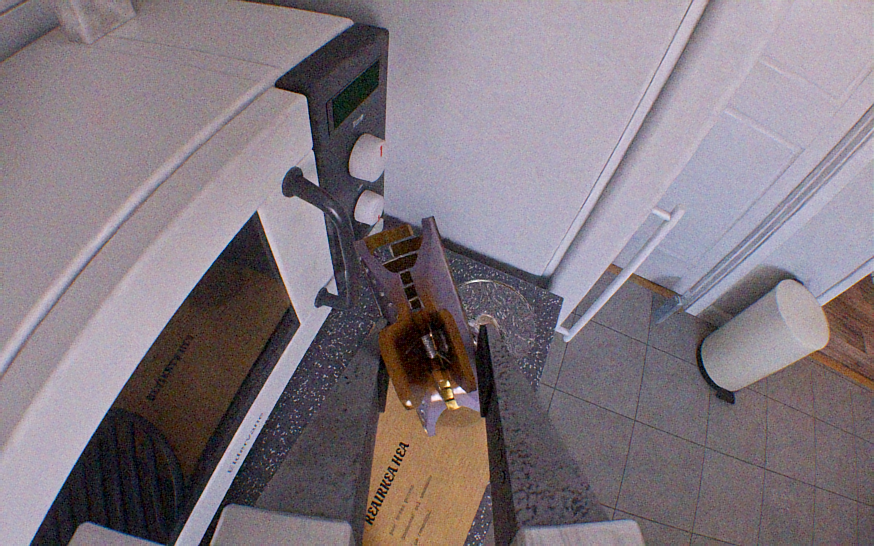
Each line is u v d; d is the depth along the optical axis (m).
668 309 1.480
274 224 0.245
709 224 1.320
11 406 0.107
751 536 1.118
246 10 0.277
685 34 0.234
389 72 0.350
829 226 1.020
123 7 0.250
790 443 1.327
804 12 0.686
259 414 0.326
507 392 0.120
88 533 0.051
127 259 0.148
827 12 0.654
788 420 1.384
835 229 1.015
